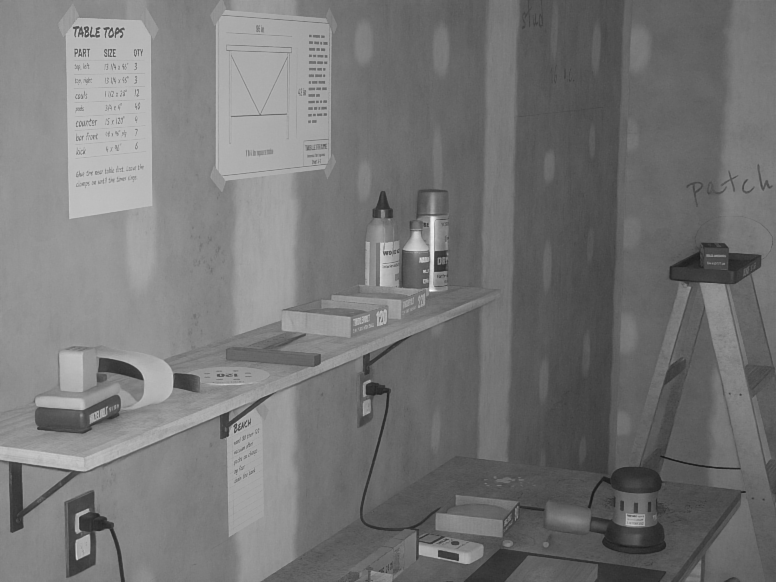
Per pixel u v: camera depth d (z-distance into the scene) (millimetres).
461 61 3530
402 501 3270
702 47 4774
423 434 3480
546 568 2764
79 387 1977
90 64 2196
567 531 2991
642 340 4978
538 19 4014
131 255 2330
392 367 3288
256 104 2653
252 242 2677
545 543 2976
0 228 2037
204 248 2528
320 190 2908
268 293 2745
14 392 2090
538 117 4072
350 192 3031
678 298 4425
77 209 2193
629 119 4896
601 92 4602
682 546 2992
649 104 4864
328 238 2954
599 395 4825
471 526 3052
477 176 3681
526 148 4000
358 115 3039
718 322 4358
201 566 2594
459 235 3598
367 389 3141
